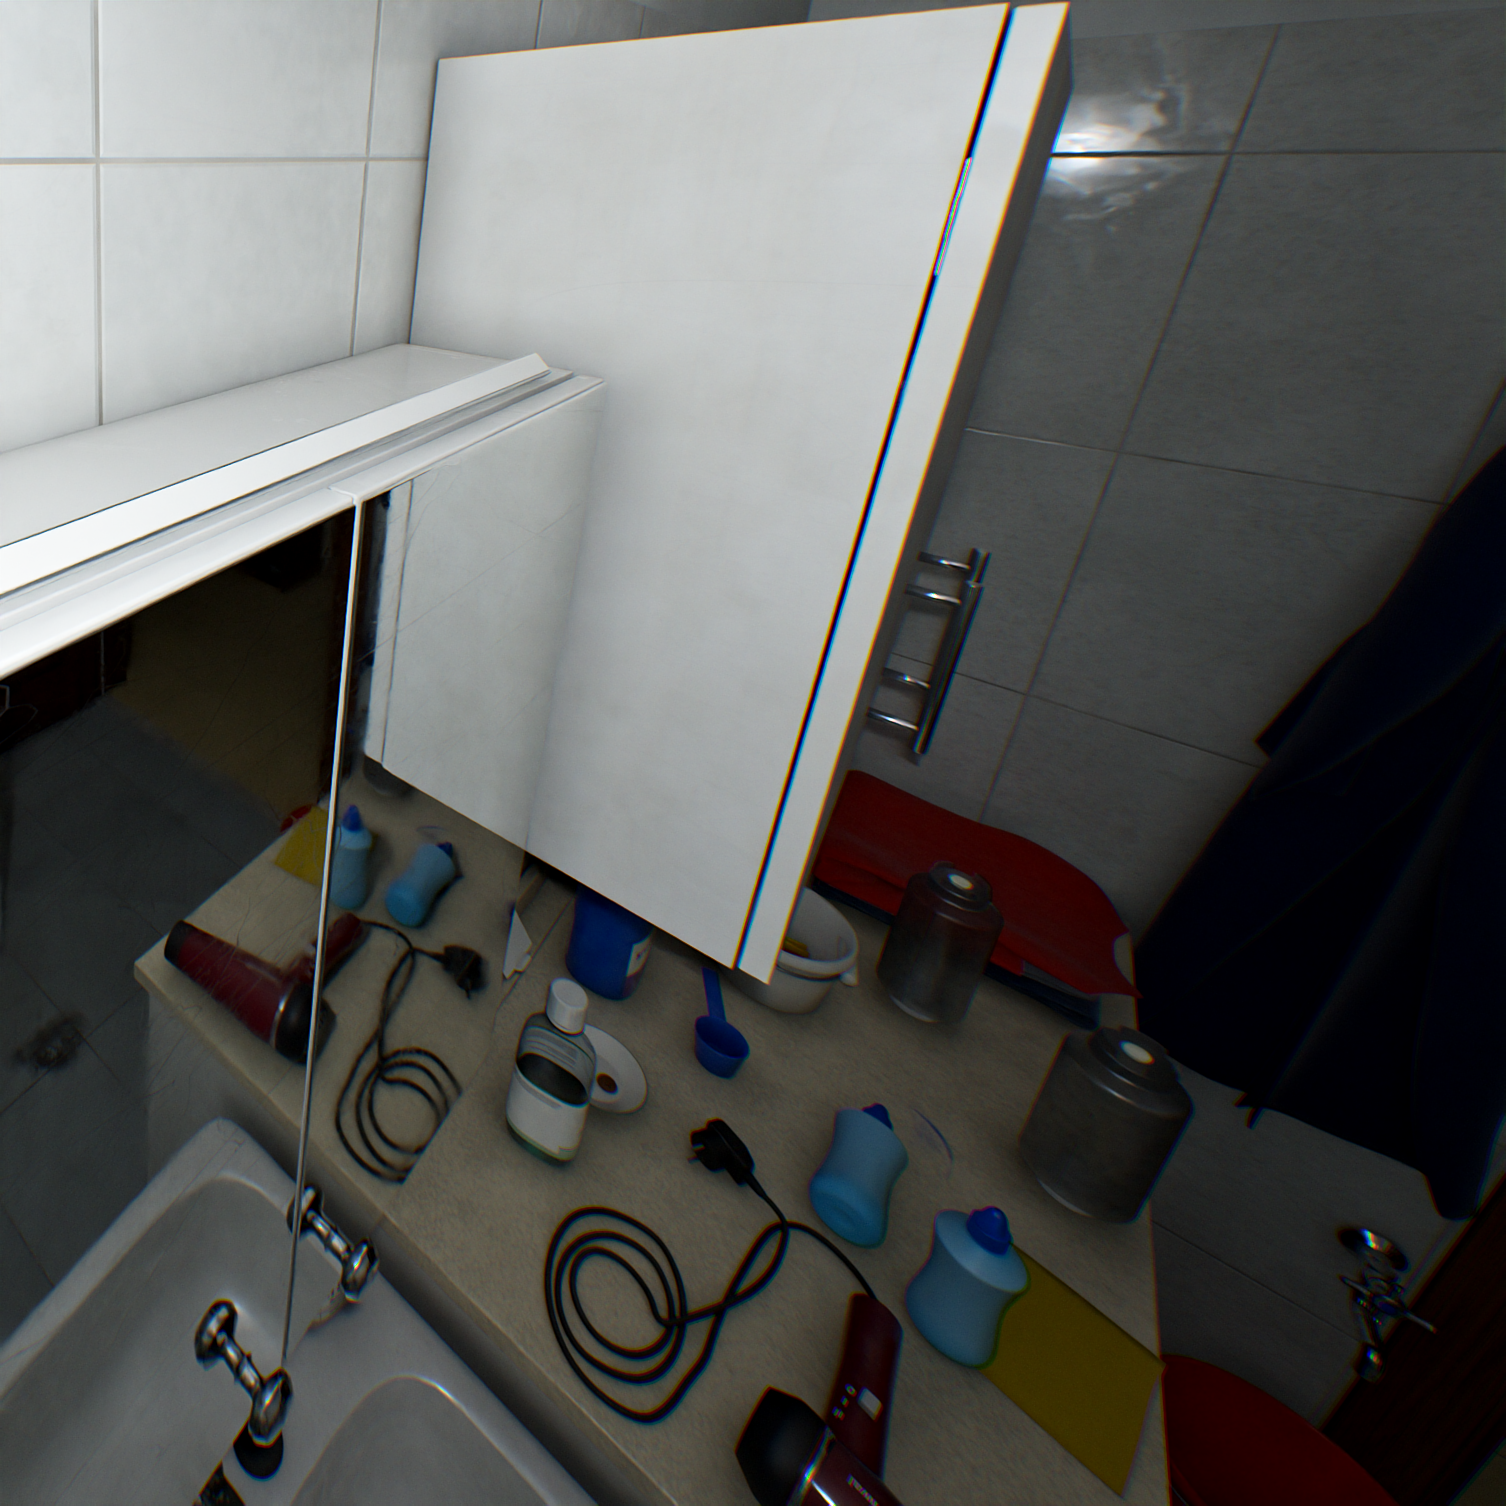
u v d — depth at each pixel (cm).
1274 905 107.8
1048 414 119.7
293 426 45.0
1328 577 104.6
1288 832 106.8
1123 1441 73.3
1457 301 94.4
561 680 63.0
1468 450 95.7
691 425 53.2
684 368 52.8
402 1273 89.8
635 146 52.3
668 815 59.1
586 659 61.2
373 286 61.6
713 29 100.8
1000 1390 76.5
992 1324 76.1
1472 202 92.5
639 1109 99.3
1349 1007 106.1
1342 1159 113.4
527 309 59.3
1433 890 100.6
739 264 49.6
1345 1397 117.3
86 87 40.2
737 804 55.7
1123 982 108.4
